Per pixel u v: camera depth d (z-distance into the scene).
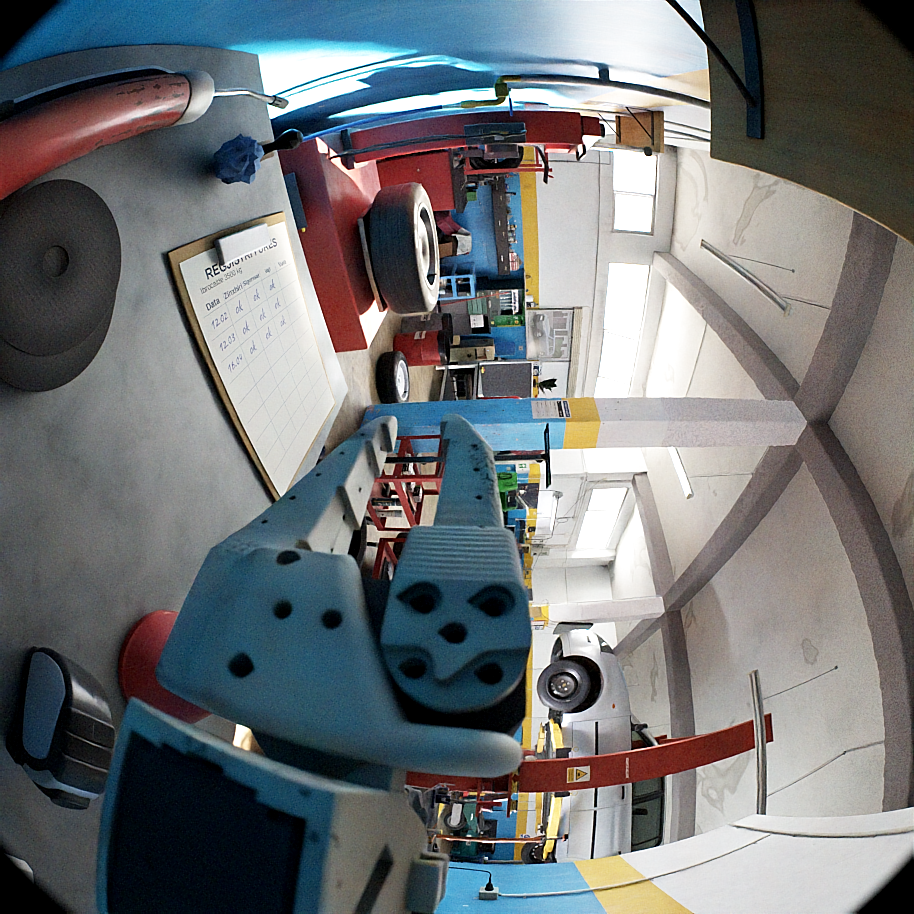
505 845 5.757
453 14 0.242
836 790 0.922
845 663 1.654
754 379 3.316
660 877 0.660
